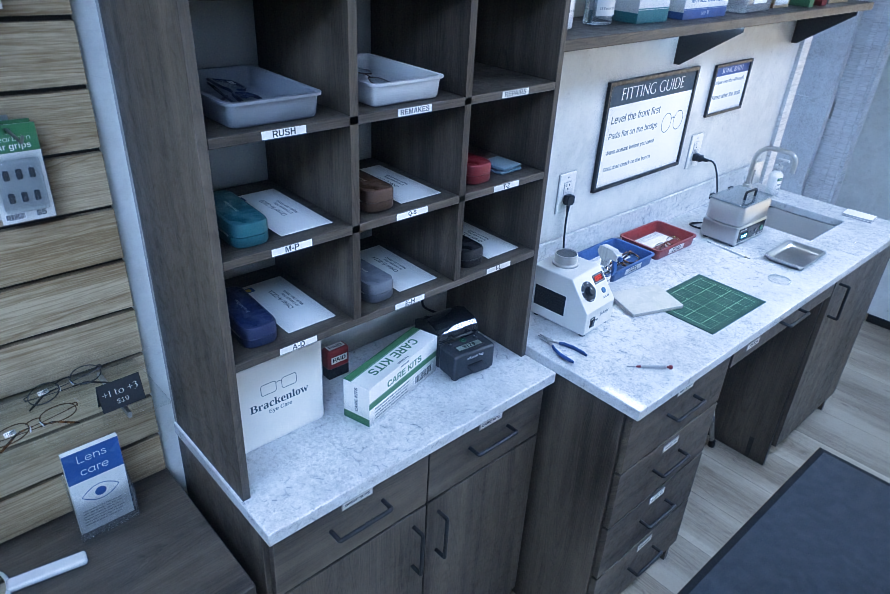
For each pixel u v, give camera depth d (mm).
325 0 1051
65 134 1087
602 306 1838
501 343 1776
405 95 1177
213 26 1180
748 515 2523
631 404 1589
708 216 2425
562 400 1751
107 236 1192
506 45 1470
